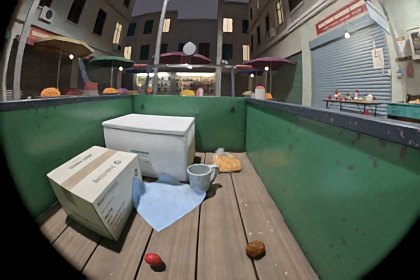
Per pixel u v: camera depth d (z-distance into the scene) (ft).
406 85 3.314
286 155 1.270
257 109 2.327
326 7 9.828
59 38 5.108
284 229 0.889
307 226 0.669
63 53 8.848
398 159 0.224
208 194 1.545
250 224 1.026
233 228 0.980
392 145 0.278
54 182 0.405
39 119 0.546
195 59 20.457
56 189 0.402
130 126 1.706
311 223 0.644
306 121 1.008
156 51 8.432
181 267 0.466
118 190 0.874
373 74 6.200
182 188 1.587
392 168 0.242
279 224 0.973
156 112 2.933
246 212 1.216
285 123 1.361
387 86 4.985
